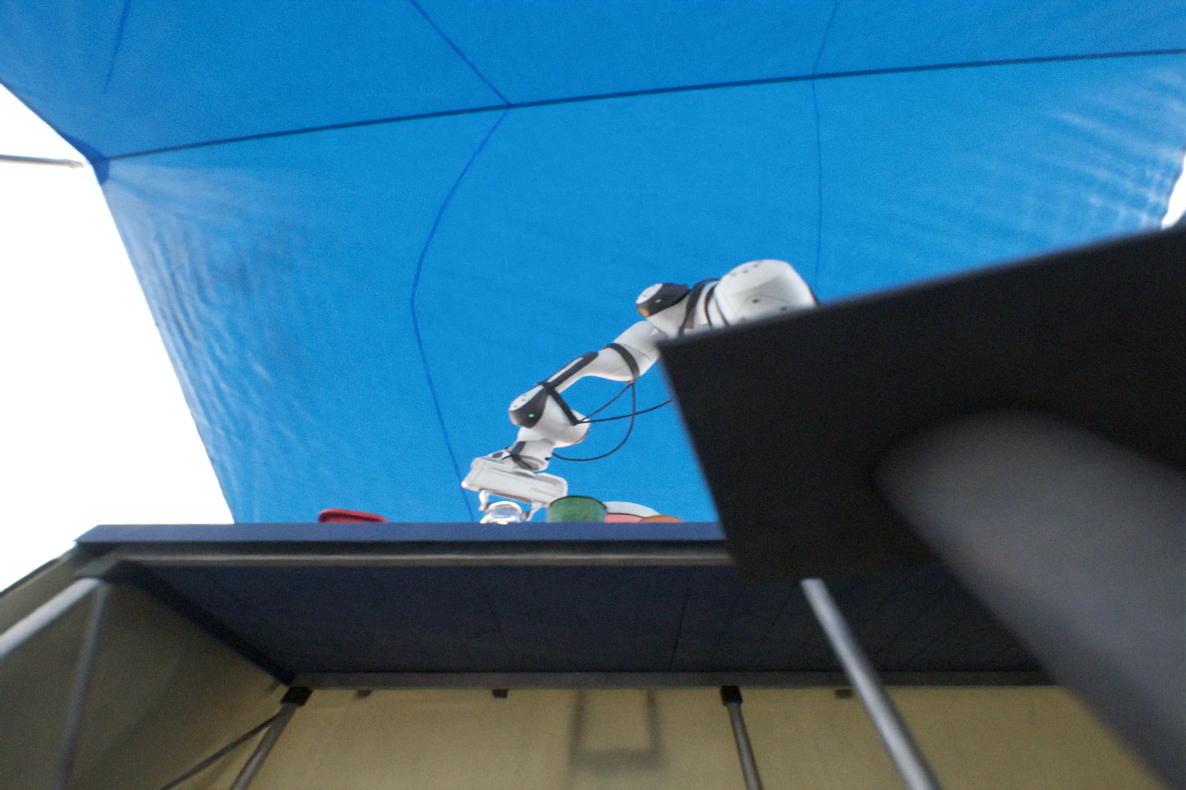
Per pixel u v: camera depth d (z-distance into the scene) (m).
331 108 1.738
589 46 1.499
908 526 0.323
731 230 1.614
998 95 1.607
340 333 1.908
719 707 0.798
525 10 1.406
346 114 1.756
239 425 2.316
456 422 1.997
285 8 1.433
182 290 2.109
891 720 0.334
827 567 0.363
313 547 0.508
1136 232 0.187
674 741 0.750
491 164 1.671
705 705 0.801
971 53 1.578
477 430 2.010
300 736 0.755
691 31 1.463
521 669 0.803
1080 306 0.204
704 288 0.766
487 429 2.003
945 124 1.598
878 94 1.597
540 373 1.840
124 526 0.505
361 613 0.647
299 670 0.806
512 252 1.690
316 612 0.645
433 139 1.721
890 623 0.672
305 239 1.832
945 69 1.612
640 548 0.505
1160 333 0.214
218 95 1.719
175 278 2.104
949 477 0.223
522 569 0.562
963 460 0.223
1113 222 1.749
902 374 0.230
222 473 2.529
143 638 0.569
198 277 2.042
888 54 1.561
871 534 0.330
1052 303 0.203
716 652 0.749
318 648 0.737
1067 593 0.163
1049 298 0.201
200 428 2.459
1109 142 1.671
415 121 1.748
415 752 0.734
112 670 0.535
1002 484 0.202
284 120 1.801
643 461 2.034
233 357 2.127
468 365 1.856
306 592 0.604
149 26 1.523
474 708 0.797
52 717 0.483
